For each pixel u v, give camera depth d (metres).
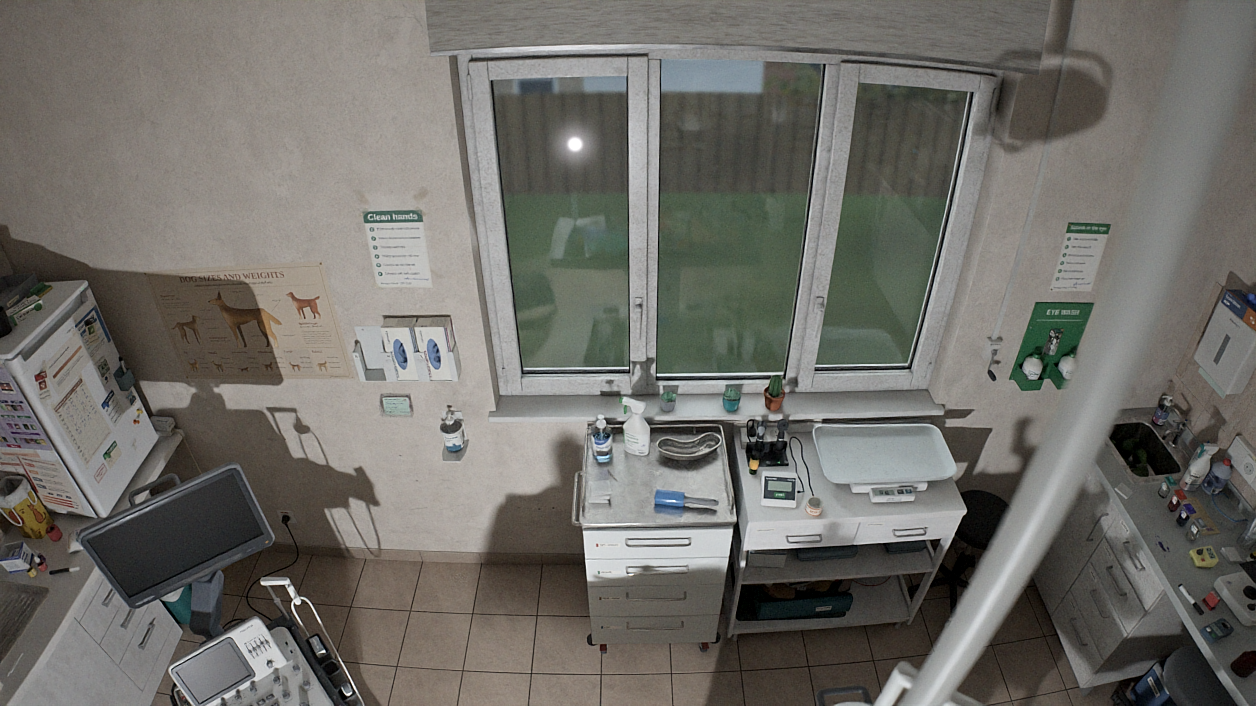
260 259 2.317
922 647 2.808
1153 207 0.299
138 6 1.772
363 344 2.530
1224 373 2.215
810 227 2.369
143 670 2.474
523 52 2.025
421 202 2.209
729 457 2.868
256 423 2.769
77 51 1.833
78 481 2.177
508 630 2.958
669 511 2.366
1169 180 0.286
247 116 2.014
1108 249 2.288
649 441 2.571
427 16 1.818
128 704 2.334
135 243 2.262
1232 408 2.260
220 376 2.622
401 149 2.102
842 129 2.141
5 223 2.182
